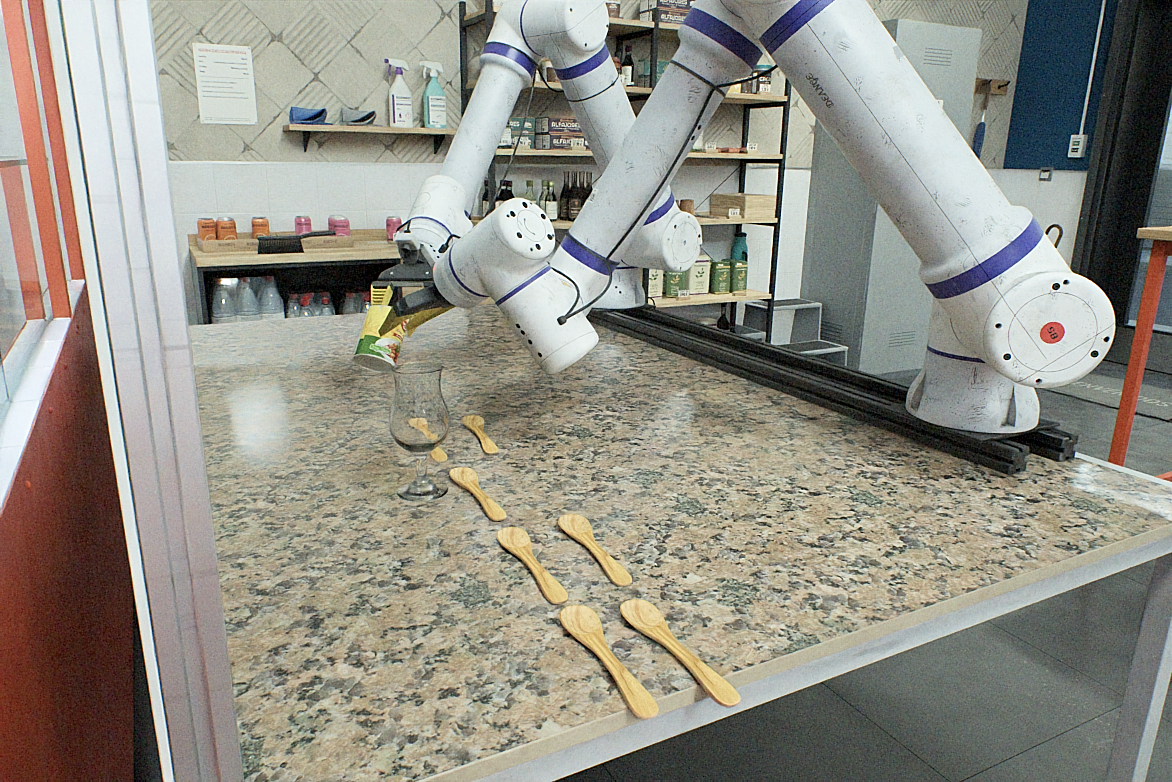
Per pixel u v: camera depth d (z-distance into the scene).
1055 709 1.888
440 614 0.838
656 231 2.095
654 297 4.137
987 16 5.028
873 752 1.741
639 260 2.184
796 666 0.790
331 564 0.936
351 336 2.104
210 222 3.226
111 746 1.329
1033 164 5.248
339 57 3.412
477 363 1.850
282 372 1.750
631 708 0.694
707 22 1.184
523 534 0.998
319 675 0.737
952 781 1.664
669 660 0.767
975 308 1.104
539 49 1.849
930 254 1.115
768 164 4.557
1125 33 4.665
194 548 0.494
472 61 3.667
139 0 0.413
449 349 1.979
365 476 1.193
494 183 3.507
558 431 1.400
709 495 1.144
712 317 4.650
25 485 0.877
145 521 0.477
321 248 3.312
